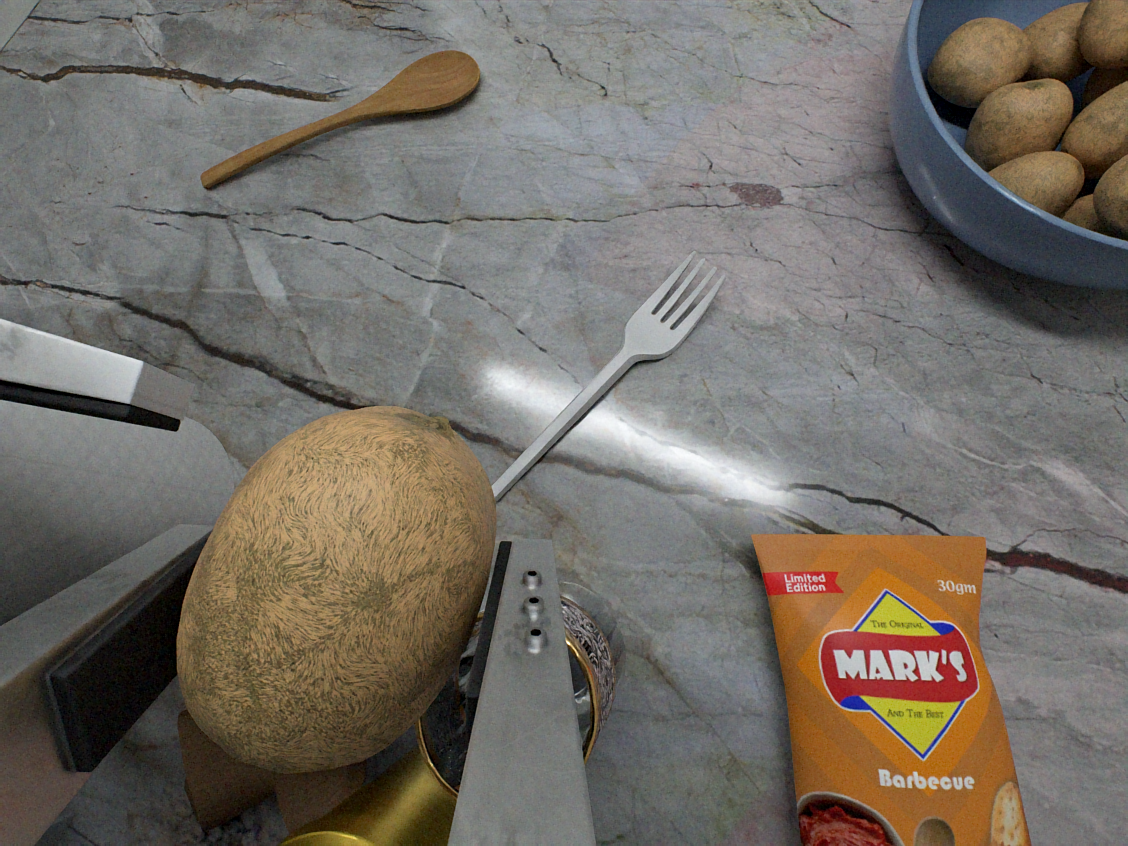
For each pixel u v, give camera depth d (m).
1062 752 0.286
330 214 0.423
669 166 0.400
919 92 0.300
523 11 0.451
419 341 0.387
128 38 0.495
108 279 0.431
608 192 0.400
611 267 0.385
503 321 0.384
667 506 0.340
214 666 0.064
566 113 0.421
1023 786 0.285
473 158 0.421
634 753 0.309
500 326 0.383
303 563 0.064
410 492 0.069
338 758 0.071
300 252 0.417
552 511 0.347
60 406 0.080
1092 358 0.333
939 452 0.330
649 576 0.331
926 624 0.272
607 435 0.355
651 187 0.397
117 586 0.076
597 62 0.430
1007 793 0.252
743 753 0.303
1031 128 0.323
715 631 0.319
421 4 0.466
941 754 0.252
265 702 0.064
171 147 0.458
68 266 0.439
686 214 0.388
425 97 0.434
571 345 0.374
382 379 0.383
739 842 0.293
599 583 0.333
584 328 0.376
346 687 0.066
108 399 0.080
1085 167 0.319
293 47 0.470
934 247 0.362
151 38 0.492
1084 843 0.276
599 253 0.388
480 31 0.451
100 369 0.080
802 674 0.278
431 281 0.398
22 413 0.249
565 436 0.358
